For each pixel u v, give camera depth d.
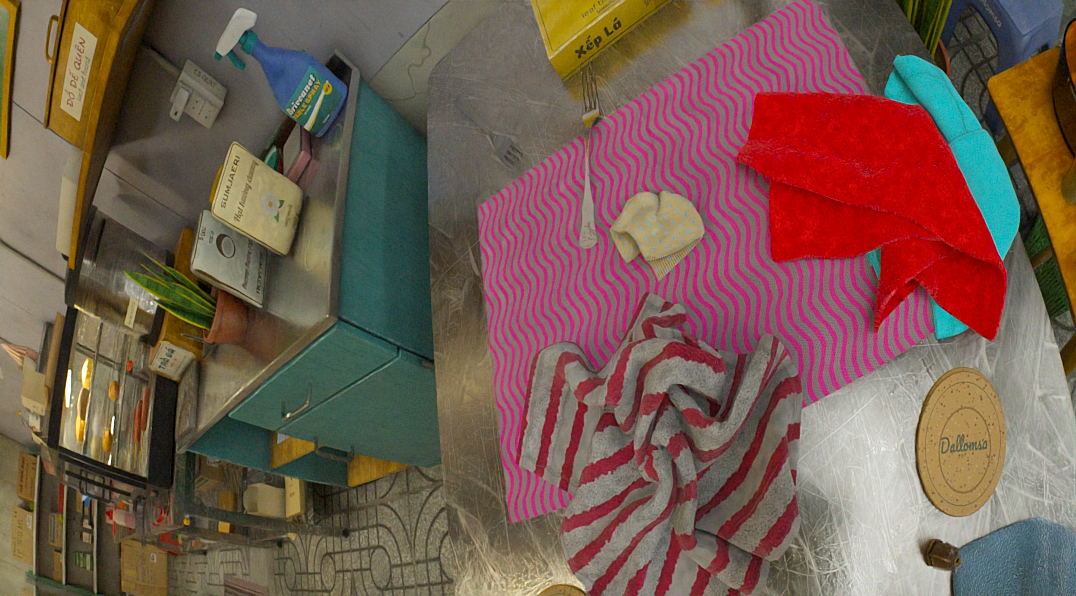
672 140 0.456
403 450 1.183
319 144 0.790
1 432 1.672
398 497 1.519
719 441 0.314
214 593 2.249
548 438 0.436
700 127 0.442
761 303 0.368
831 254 0.339
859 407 0.302
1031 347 0.219
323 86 0.724
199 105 0.711
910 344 0.288
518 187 0.551
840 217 0.340
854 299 0.324
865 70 0.358
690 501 0.313
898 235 0.284
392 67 0.864
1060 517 0.167
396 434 1.062
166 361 0.919
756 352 0.319
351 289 0.677
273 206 0.687
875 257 0.314
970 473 0.229
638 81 0.500
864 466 0.288
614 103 0.509
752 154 0.381
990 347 0.245
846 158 0.335
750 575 0.295
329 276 0.633
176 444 0.986
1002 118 0.428
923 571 0.237
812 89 0.385
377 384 0.809
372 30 0.786
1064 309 0.532
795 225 0.363
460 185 0.611
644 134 0.476
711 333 0.385
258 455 1.242
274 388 0.749
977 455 0.229
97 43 0.356
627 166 0.476
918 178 0.281
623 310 0.436
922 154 0.283
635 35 0.521
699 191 0.426
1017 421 0.216
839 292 0.332
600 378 0.381
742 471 0.335
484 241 0.557
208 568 2.370
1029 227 0.679
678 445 0.331
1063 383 0.191
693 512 0.313
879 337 0.305
